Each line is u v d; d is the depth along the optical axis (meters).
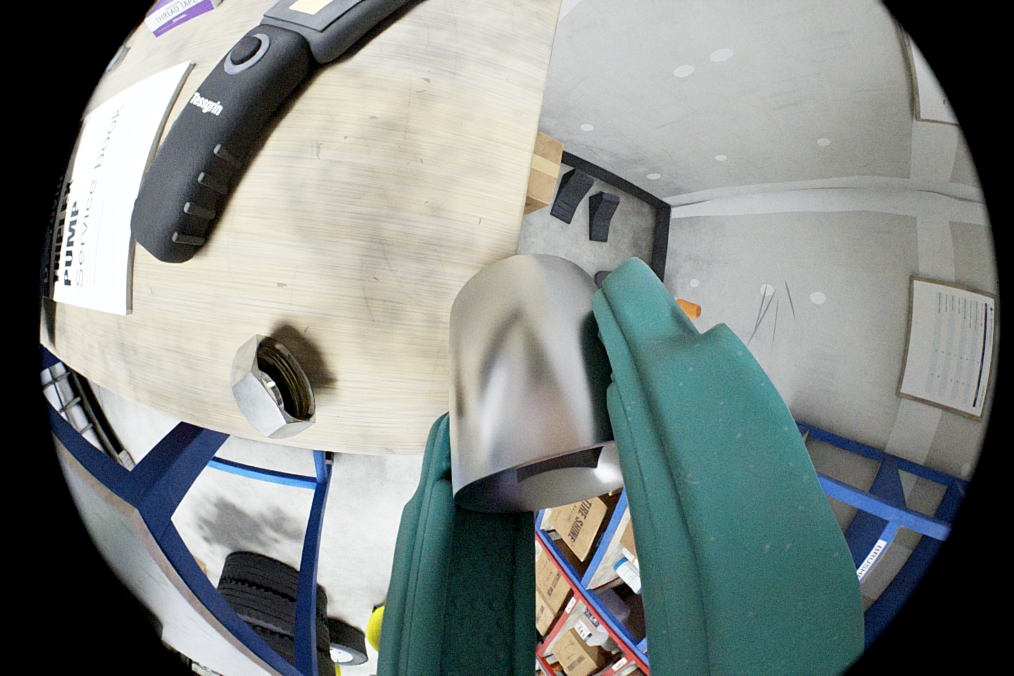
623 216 1.286
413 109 0.103
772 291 0.803
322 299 0.102
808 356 0.647
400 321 0.117
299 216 0.092
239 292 0.084
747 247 0.906
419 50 0.096
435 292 0.121
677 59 0.403
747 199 0.891
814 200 0.611
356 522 0.948
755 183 0.782
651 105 0.607
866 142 0.252
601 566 0.820
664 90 0.527
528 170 0.131
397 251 0.112
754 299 0.875
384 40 0.088
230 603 0.324
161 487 0.065
